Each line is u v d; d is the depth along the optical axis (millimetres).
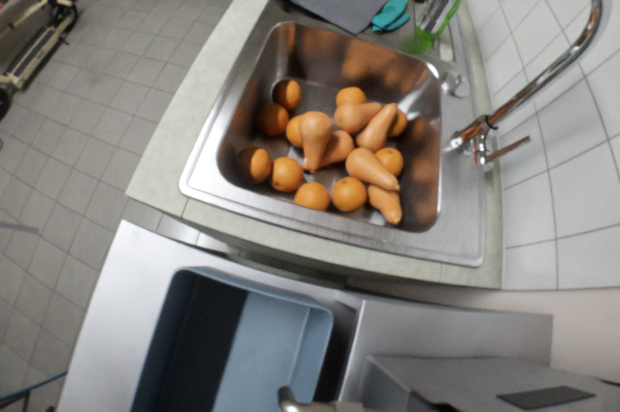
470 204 395
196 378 251
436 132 472
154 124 1384
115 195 1182
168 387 240
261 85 570
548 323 205
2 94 1223
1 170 1130
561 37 328
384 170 498
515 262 326
